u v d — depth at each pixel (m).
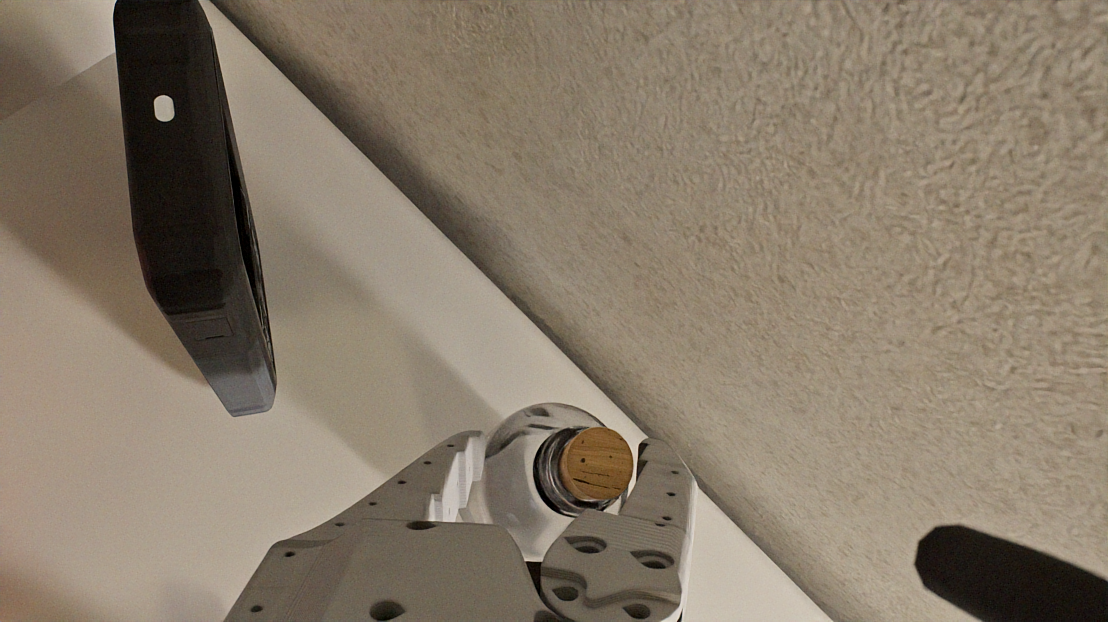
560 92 0.198
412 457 0.254
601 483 0.164
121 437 0.234
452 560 0.109
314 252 0.265
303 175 0.272
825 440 0.224
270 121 0.275
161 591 0.225
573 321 0.286
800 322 0.195
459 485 0.176
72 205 0.249
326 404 0.252
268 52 0.311
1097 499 0.166
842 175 0.154
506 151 0.236
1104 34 0.107
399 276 0.271
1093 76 0.111
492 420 0.265
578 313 0.278
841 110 0.144
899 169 0.144
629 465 0.166
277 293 0.258
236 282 0.138
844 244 0.166
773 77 0.149
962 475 0.192
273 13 0.283
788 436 0.236
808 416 0.221
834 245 0.169
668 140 0.182
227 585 0.230
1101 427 0.153
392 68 0.250
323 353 0.256
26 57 0.250
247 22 0.305
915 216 0.149
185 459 0.237
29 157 0.250
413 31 0.226
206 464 0.238
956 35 0.120
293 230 0.265
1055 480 0.171
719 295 0.211
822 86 0.143
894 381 0.186
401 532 0.117
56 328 0.238
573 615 0.102
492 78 0.215
